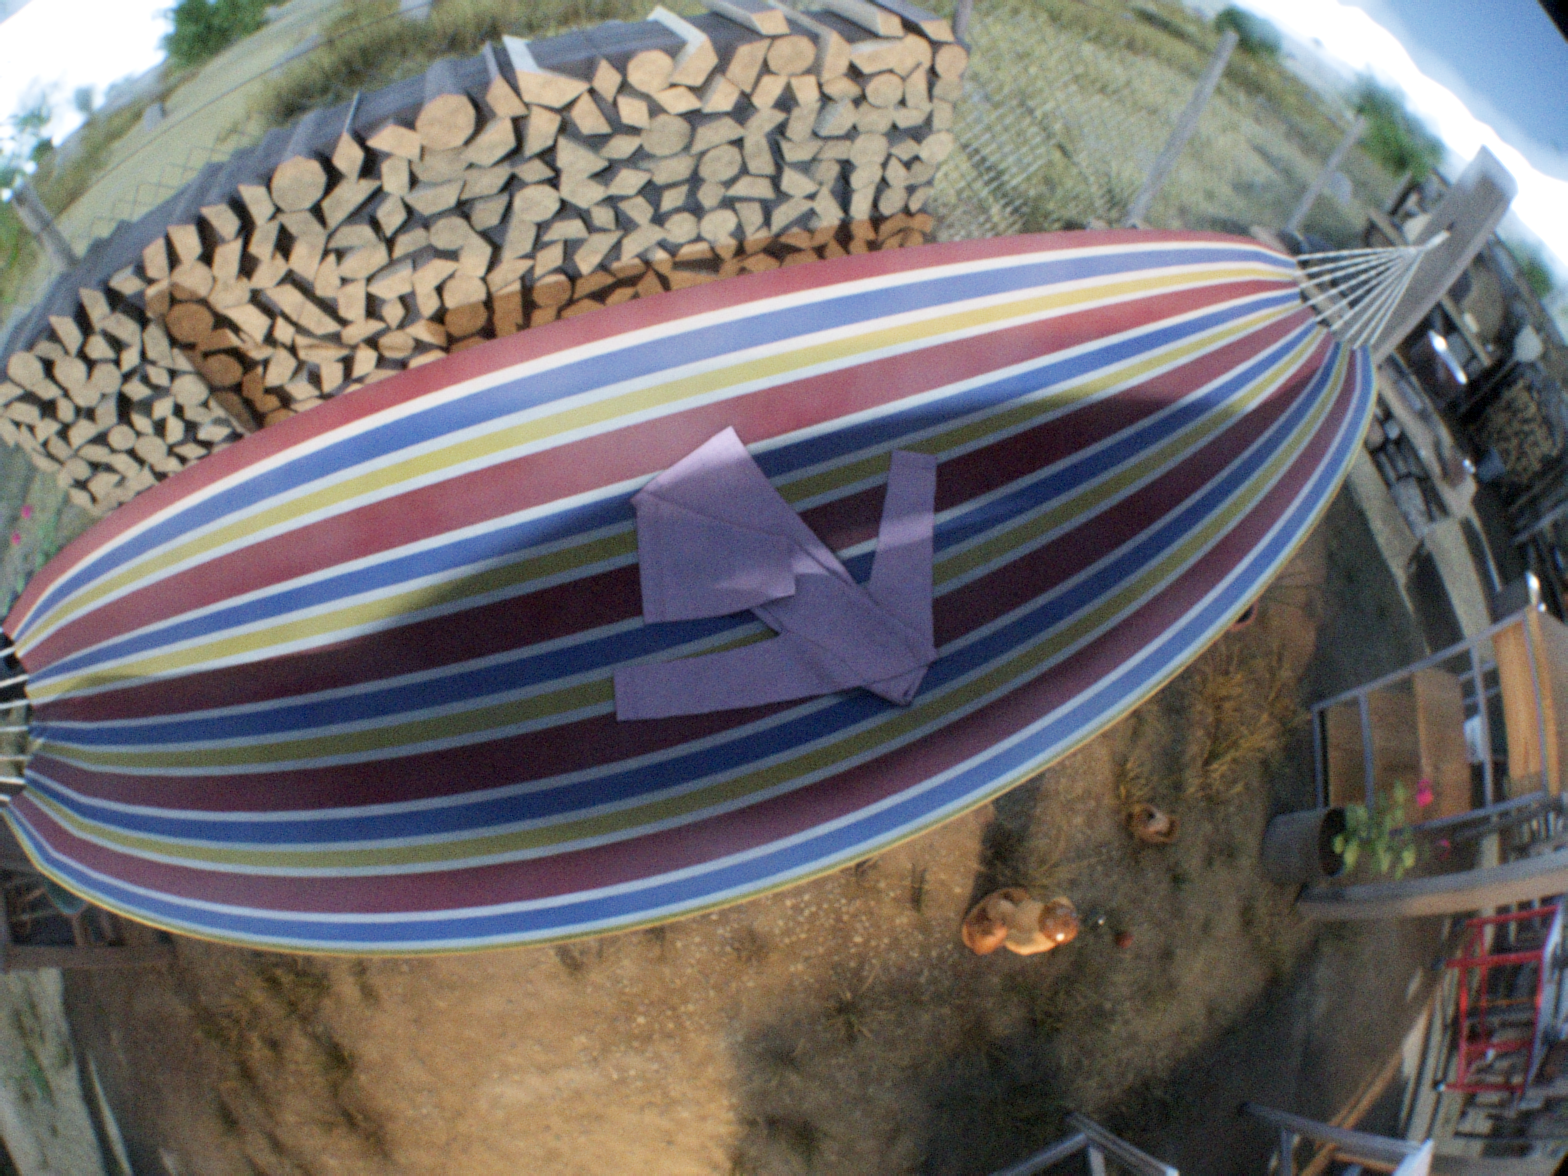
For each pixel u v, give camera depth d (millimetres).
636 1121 1056
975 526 770
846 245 1585
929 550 763
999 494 780
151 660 434
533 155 1003
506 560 678
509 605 670
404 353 1315
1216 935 1215
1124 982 1184
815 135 1211
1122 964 1204
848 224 1471
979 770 509
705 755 619
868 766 584
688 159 1149
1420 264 518
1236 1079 1017
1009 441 787
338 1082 1005
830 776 583
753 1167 1015
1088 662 600
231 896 352
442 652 625
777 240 1505
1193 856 1309
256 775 466
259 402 1195
